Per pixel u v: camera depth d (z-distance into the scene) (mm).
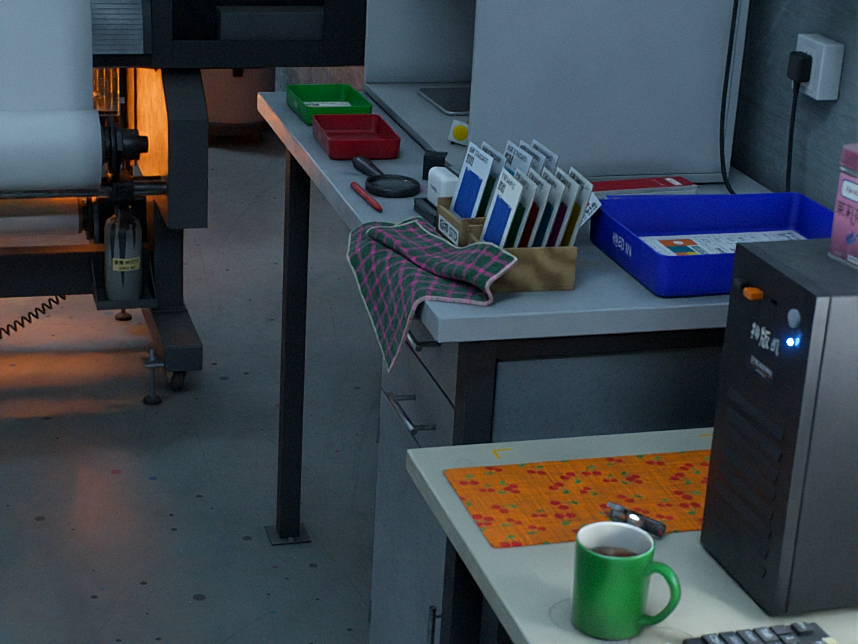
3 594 3261
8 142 3666
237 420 4054
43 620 3183
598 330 2250
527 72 2661
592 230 2485
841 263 1790
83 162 3724
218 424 4027
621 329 2259
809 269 1766
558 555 1931
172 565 3398
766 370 1793
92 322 4588
